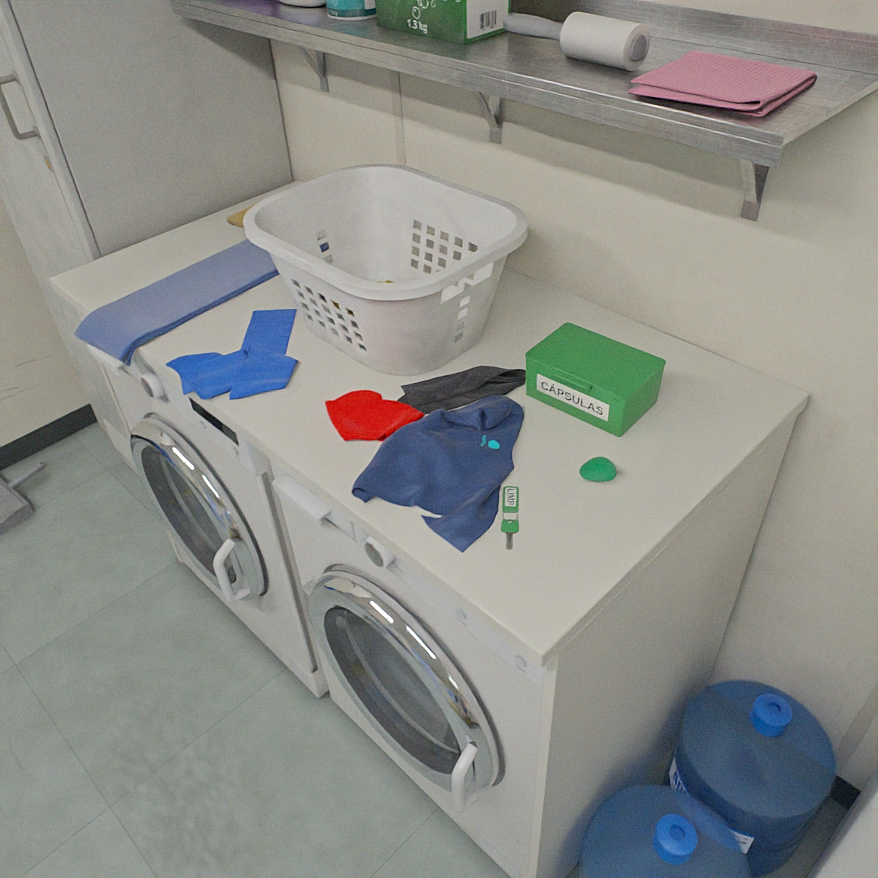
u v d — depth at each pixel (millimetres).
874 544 1212
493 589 912
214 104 1655
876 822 976
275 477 1306
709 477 1035
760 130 784
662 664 1267
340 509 1048
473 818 1459
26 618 2022
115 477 2419
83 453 2514
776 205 1058
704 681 1609
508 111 1309
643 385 1082
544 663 857
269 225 1293
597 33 939
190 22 1543
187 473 1476
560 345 1151
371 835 1568
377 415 1160
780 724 1296
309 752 1707
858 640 1330
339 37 1163
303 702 1800
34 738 1764
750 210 1084
